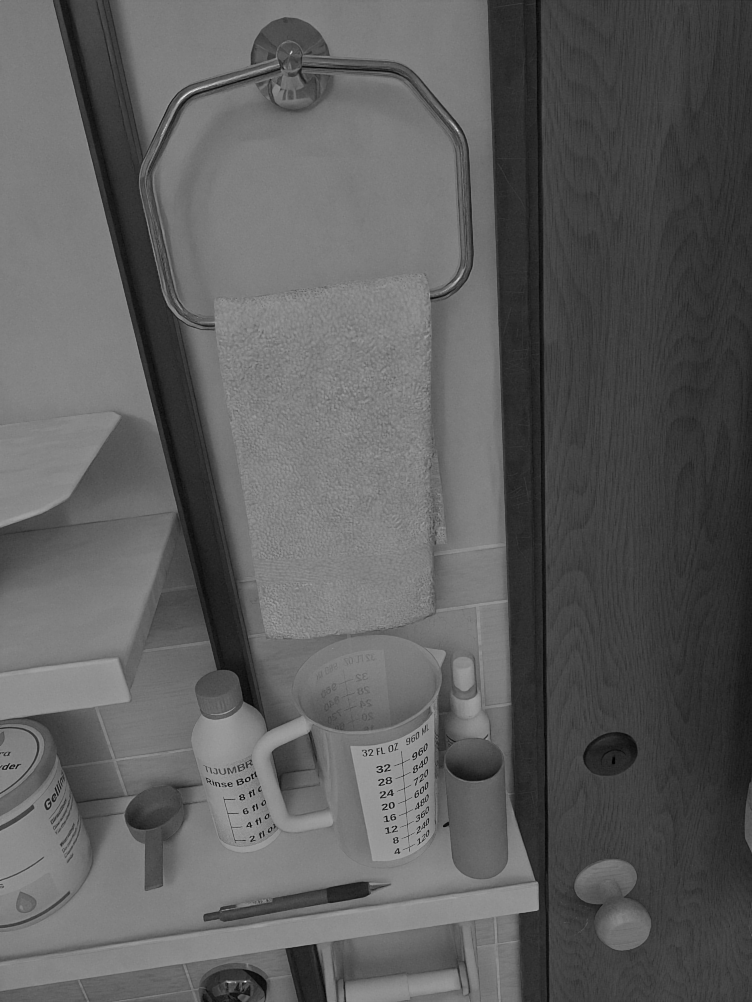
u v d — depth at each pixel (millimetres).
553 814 742
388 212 497
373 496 501
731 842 781
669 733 709
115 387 531
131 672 415
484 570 615
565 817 745
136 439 548
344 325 456
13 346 513
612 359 547
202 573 590
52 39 441
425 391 480
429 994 857
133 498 568
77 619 450
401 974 807
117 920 572
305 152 477
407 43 456
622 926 728
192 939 547
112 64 429
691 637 662
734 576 638
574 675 670
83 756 662
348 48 455
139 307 500
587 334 538
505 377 533
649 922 737
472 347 540
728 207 508
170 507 573
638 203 502
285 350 459
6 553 539
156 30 443
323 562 525
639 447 579
